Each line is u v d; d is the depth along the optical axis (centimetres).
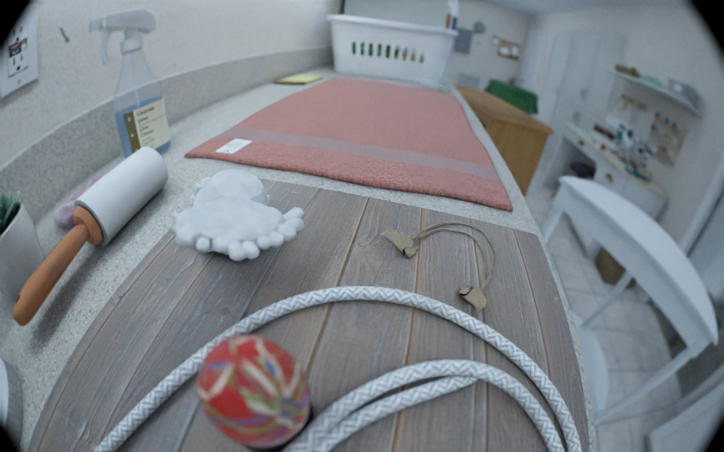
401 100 62.4
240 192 17.7
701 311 31.1
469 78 507.9
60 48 13.7
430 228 23.7
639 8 96.7
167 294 15.7
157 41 31.4
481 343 15.4
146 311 14.3
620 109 169.4
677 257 49.3
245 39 56.1
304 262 19.5
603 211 62.6
